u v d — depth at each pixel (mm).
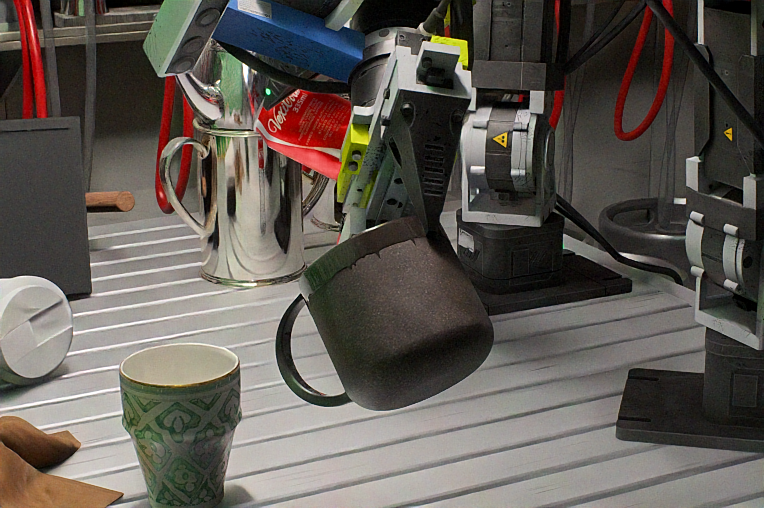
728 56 1071
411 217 799
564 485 1071
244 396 1234
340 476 1088
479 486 1074
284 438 1153
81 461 1116
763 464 1102
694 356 1312
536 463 1106
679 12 2734
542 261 1452
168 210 2120
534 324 1394
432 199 795
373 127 853
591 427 1172
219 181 1479
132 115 2324
